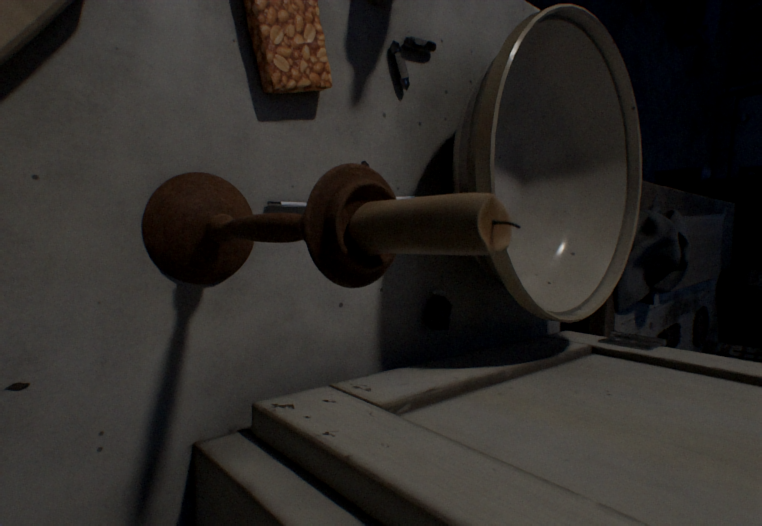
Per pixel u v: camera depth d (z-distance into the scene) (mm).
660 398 310
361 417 245
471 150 302
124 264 230
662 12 2826
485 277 428
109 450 231
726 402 308
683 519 176
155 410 244
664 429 258
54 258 212
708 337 1062
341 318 320
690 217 938
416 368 340
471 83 399
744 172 3544
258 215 199
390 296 350
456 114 388
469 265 412
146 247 236
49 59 208
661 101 2938
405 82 339
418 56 356
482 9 403
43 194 208
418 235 124
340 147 312
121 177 227
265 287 281
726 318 1152
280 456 242
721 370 364
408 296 363
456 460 200
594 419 270
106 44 221
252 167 271
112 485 233
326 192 143
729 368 366
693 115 3335
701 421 273
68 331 217
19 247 204
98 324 224
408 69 349
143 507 243
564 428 256
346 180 147
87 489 226
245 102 267
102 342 226
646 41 2727
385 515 181
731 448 239
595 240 438
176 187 239
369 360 339
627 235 431
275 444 245
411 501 171
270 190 280
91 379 224
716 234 994
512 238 431
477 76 404
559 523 157
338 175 146
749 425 272
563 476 203
